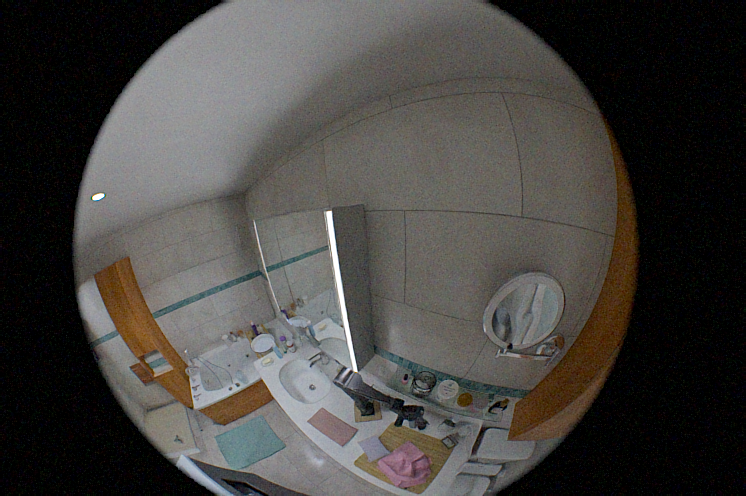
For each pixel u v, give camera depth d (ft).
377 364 2.339
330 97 1.005
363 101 1.121
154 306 2.265
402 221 1.393
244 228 5.155
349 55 0.497
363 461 0.927
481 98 0.567
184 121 0.500
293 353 3.484
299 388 2.884
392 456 0.962
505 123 0.548
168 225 2.799
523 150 0.543
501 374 0.931
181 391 1.714
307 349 3.645
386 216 1.485
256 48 0.249
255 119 1.047
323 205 2.024
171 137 0.544
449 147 0.919
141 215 1.559
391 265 1.609
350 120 1.365
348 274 1.545
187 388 1.995
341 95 0.993
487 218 0.907
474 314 1.129
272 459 1.317
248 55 0.277
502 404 0.660
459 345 1.281
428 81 0.722
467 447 0.684
